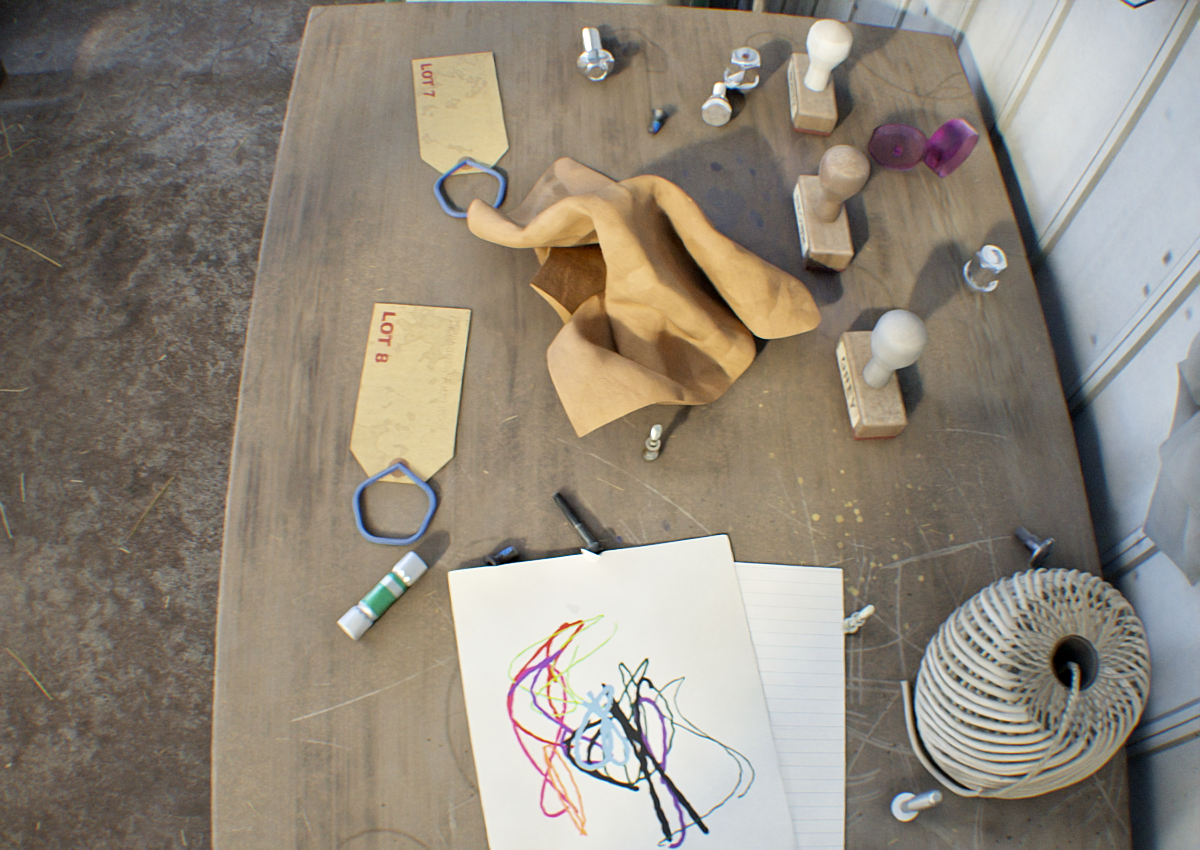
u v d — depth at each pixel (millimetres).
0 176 1577
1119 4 556
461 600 527
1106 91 593
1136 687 436
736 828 490
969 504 580
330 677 505
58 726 1205
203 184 1594
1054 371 626
